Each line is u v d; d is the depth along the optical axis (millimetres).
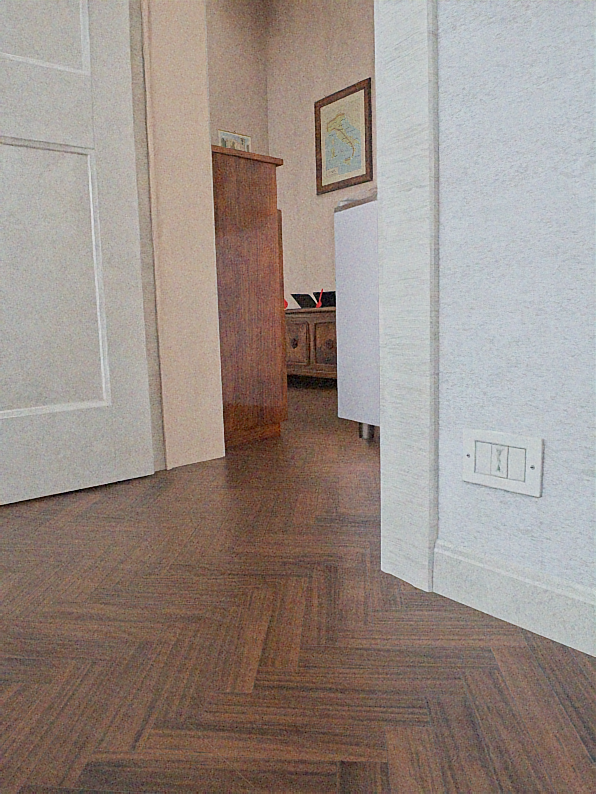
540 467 720
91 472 1467
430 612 811
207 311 1708
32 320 1346
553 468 714
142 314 1517
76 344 1417
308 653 720
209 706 622
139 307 1509
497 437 762
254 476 1556
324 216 3907
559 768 514
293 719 598
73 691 651
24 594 896
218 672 684
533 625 746
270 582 922
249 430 1988
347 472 1569
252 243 1916
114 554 1050
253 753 550
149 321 1587
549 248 686
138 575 959
